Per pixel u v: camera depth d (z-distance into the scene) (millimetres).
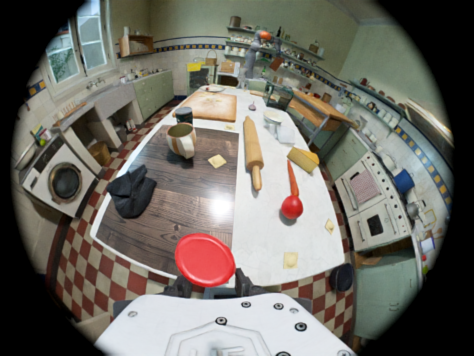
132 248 167
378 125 886
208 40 1463
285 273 188
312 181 381
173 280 603
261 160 325
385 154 776
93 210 703
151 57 1564
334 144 1457
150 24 905
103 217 180
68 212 410
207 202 278
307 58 1507
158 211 238
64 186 490
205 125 489
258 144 371
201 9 870
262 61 1635
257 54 1559
